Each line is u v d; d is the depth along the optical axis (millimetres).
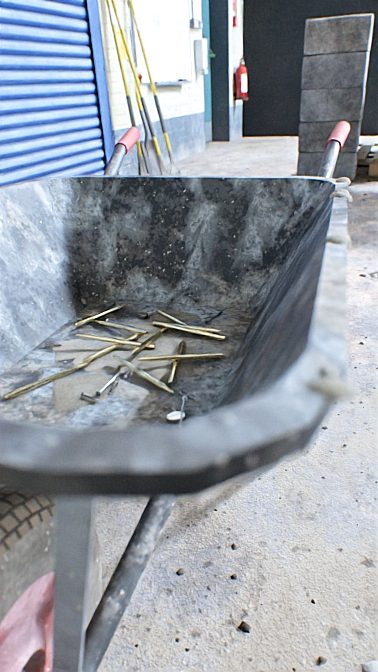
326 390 201
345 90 3349
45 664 507
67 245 962
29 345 784
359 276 1913
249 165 4560
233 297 921
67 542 310
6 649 459
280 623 707
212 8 5787
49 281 886
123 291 983
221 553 816
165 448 172
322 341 247
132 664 666
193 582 771
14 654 463
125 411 615
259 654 670
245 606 732
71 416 609
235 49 6139
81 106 3332
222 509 900
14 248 835
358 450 1025
